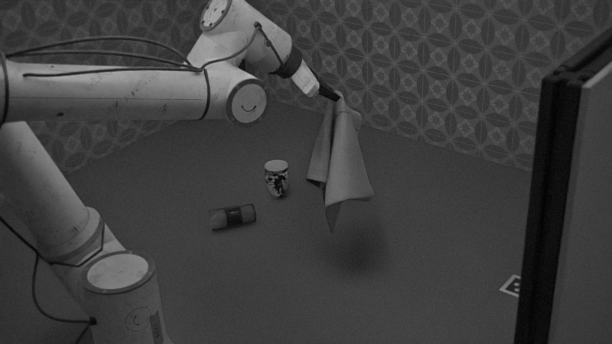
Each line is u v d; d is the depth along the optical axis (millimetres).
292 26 2237
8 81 1003
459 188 1892
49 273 1643
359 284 1572
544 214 617
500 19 1835
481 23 1869
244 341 1434
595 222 654
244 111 1220
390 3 2003
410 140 2127
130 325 1232
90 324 1233
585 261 662
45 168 1222
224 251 1691
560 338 665
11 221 1831
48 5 1852
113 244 1333
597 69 574
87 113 1081
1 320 1512
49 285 1606
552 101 567
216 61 1250
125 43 2063
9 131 1160
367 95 2172
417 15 1969
